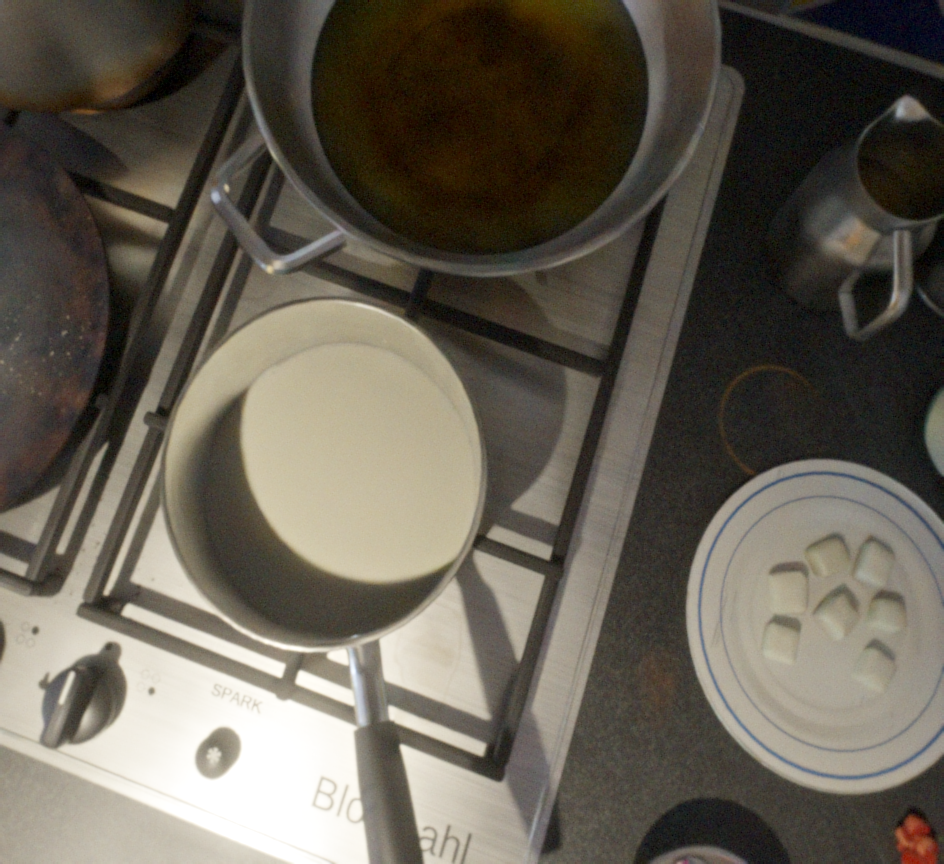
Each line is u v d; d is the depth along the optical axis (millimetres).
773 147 537
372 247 390
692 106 417
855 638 470
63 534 477
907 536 476
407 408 417
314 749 455
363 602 398
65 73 447
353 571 401
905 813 456
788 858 451
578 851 451
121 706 459
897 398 504
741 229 526
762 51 552
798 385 505
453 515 407
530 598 472
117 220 517
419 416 417
